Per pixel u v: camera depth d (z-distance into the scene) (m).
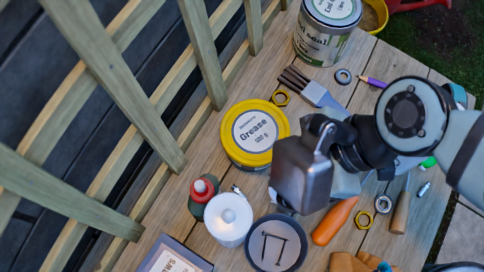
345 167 0.417
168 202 0.578
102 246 0.551
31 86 0.325
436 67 1.570
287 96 0.635
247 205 0.381
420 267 0.544
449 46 1.627
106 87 0.337
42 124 0.291
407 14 1.682
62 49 0.343
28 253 0.453
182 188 0.586
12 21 0.259
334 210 0.553
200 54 0.475
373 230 0.566
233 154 0.529
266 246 0.555
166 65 0.597
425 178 0.596
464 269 0.854
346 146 0.401
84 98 0.327
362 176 0.597
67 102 0.307
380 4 1.447
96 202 0.399
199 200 0.463
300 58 0.666
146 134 0.439
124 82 0.354
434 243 1.307
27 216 0.422
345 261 0.483
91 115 0.460
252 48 0.646
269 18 0.673
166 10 0.501
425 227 0.567
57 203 0.333
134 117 0.399
